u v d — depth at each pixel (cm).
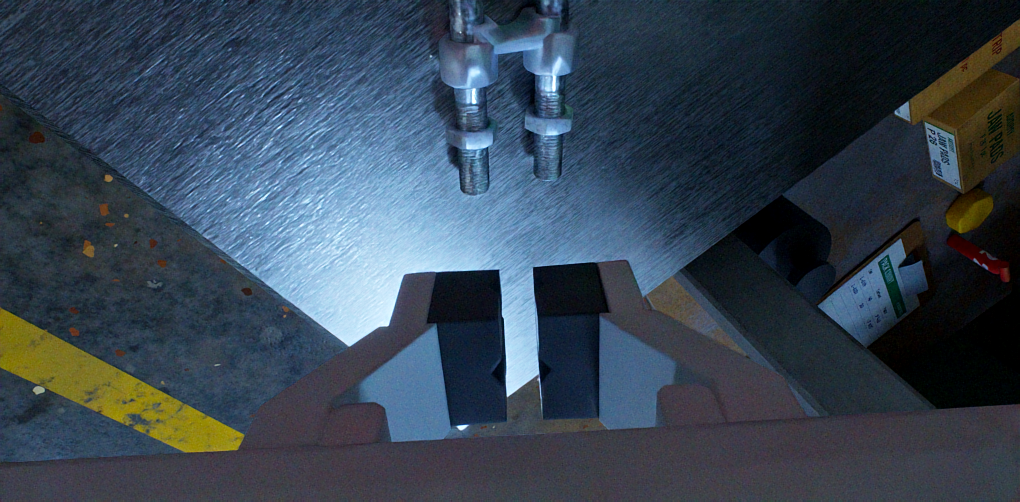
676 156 24.1
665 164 24.1
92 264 80.9
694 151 24.3
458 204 21.6
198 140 17.2
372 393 7.4
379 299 22.6
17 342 82.8
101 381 90.7
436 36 18.1
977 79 76.7
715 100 23.2
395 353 7.7
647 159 23.6
